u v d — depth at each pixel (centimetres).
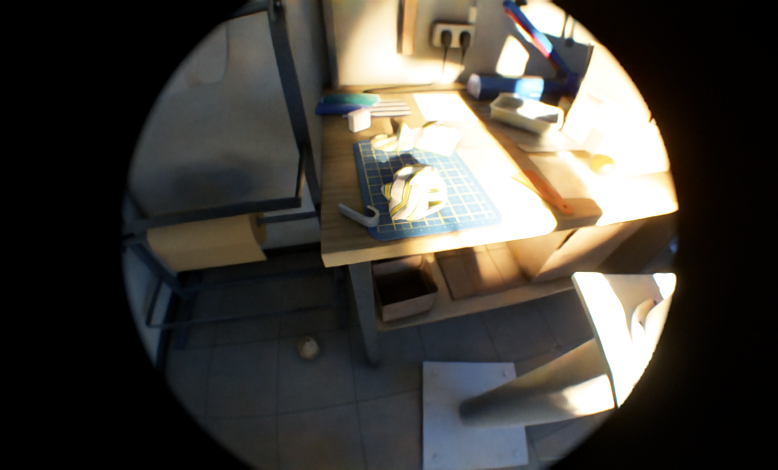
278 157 97.2
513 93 74.9
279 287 127.5
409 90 79.8
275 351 105.5
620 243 97.8
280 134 90.4
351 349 108.3
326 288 128.5
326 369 102.0
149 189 90.8
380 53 77.1
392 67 81.3
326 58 74.7
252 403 90.2
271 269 134.7
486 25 75.4
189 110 74.5
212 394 90.2
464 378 100.5
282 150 95.4
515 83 73.3
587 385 31.2
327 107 63.4
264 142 91.1
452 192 42.8
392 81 85.0
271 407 90.1
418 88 81.7
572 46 76.4
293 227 127.9
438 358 107.1
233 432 81.4
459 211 39.5
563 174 49.3
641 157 48.7
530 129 60.5
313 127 91.4
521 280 108.8
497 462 78.8
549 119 67.5
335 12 65.2
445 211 39.4
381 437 85.9
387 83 84.4
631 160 48.7
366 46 74.6
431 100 73.8
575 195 44.6
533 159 52.6
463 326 117.5
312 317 117.5
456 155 51.3
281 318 116.2
